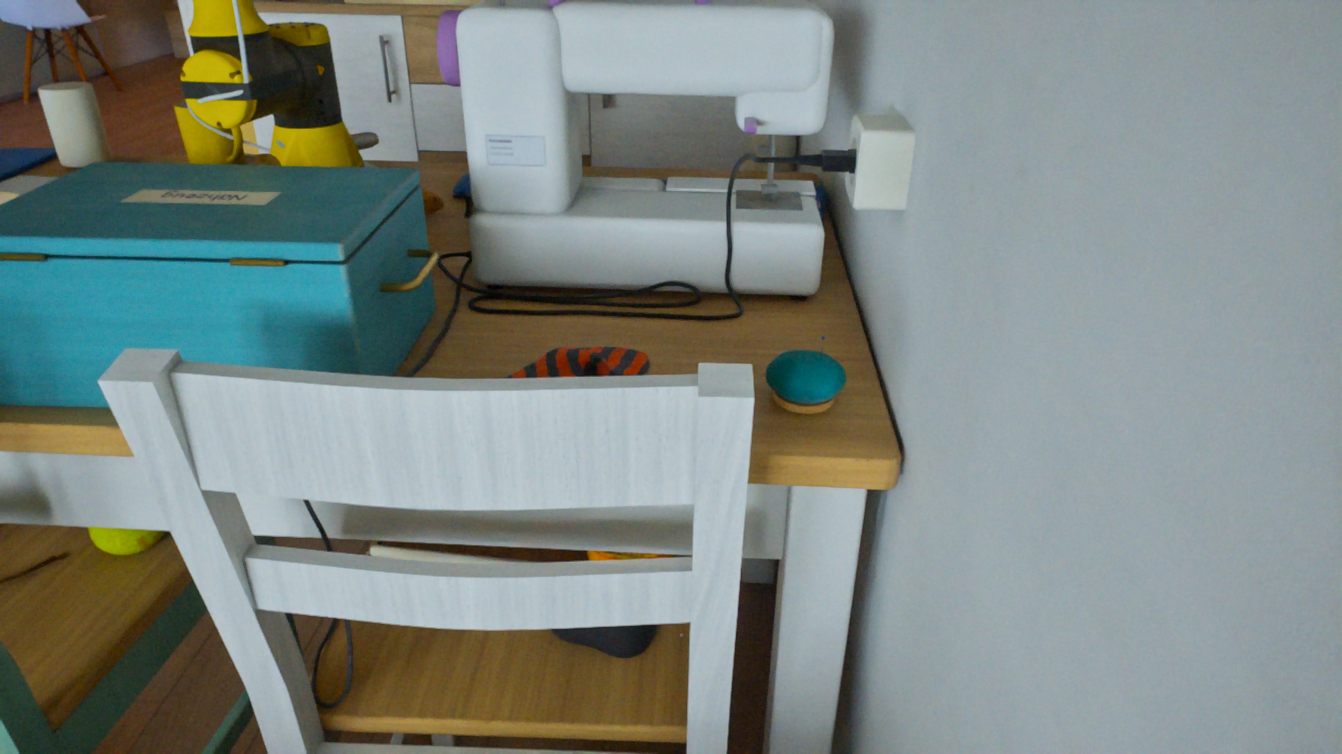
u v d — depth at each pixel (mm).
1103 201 360
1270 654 243
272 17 2354
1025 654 427
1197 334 286
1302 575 231
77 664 884
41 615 942
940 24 646
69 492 796
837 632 796
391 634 925
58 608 952
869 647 829
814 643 803
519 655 902
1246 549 255
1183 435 292
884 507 783
